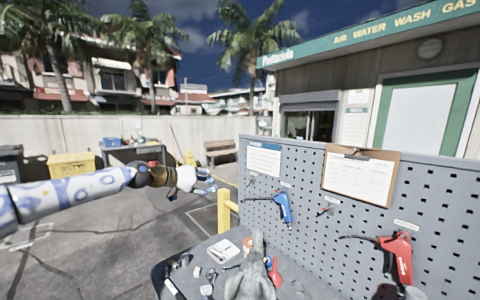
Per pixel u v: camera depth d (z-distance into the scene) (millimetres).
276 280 731
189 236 2405
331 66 2951
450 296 468
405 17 1926
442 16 1738
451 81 2028
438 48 2033
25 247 2186
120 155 4269
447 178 445
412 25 1895
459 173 429
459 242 457
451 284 464
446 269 467
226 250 913
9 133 3174
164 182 522
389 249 533
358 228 613
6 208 293
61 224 2650
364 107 2684
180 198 3511
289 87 3577
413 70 2230
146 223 2689
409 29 1917
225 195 1424
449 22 1810
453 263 457
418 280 512
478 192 412
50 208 340
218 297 685
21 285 1698
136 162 483
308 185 732
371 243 589
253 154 945
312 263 789
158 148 4209
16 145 3045
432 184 466
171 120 4858
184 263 813
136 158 4492
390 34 2035
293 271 802
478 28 1858
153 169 497
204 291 683
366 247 602
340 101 2854
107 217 2840
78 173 3458
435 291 489
